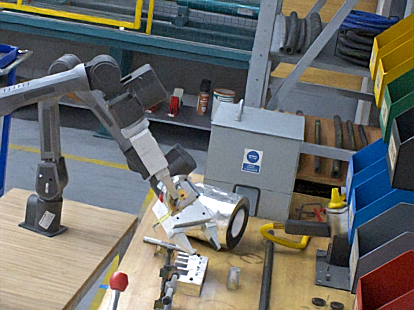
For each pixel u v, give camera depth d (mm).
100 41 6194
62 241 2567
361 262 1735
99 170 5918
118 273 1821
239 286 2486
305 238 2795
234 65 6081
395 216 1853
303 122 3021
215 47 6048
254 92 3165
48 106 2512
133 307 2311
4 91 2045
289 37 3382
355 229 1958
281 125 2959
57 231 2610
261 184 2908
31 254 2471
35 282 2331
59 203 2585
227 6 6318
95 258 2496
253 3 6319
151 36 6101
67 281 2357
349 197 2177
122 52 6349
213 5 6332
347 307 2448
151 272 2499
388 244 1717
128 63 6732
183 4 6361
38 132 6442
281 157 2876
